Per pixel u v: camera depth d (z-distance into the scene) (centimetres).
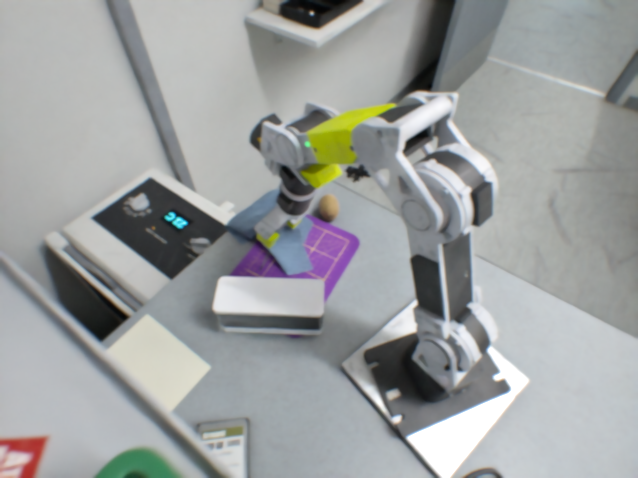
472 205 32.0
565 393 56.2
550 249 184.1
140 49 90.5
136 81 96.8
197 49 107.1
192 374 56.9
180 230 93.7
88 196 101.4
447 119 34.7
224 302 55.2
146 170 113.0
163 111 104.3
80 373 20.7
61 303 111.1
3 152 80.1
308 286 56.9
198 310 63.4
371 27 180.9
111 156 101.3
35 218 92.5
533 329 62.3
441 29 260.3
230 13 110.4
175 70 104.6
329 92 178.2
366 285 66.8
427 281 39.8
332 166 49.7
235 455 49.7
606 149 230.7
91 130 93.3
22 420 19.2
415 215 34.0
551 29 328.0
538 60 295.2
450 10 256.8
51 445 18.6
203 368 57.5
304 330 59.2
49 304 21.6
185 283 66.5
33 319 22.5
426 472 49.8
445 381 47.7
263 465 50.0
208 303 64.2
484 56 279.7
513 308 64.5
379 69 210.5
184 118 115.2
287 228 70.1
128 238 92.1
